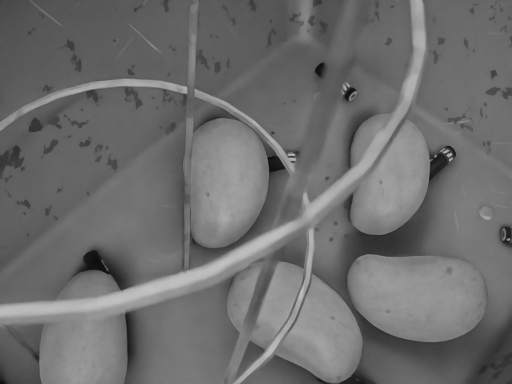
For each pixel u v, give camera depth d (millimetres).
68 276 517
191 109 373
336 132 620
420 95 638
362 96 650
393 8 627
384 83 657
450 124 628
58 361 405
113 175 571
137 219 552
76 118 529
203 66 614
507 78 578
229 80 643
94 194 560
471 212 575
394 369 485
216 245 519
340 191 148
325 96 108
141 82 370
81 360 405
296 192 134
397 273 463
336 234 554
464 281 448
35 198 520
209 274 135
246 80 653
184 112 613
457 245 554
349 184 150
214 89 632
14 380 461
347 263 538
